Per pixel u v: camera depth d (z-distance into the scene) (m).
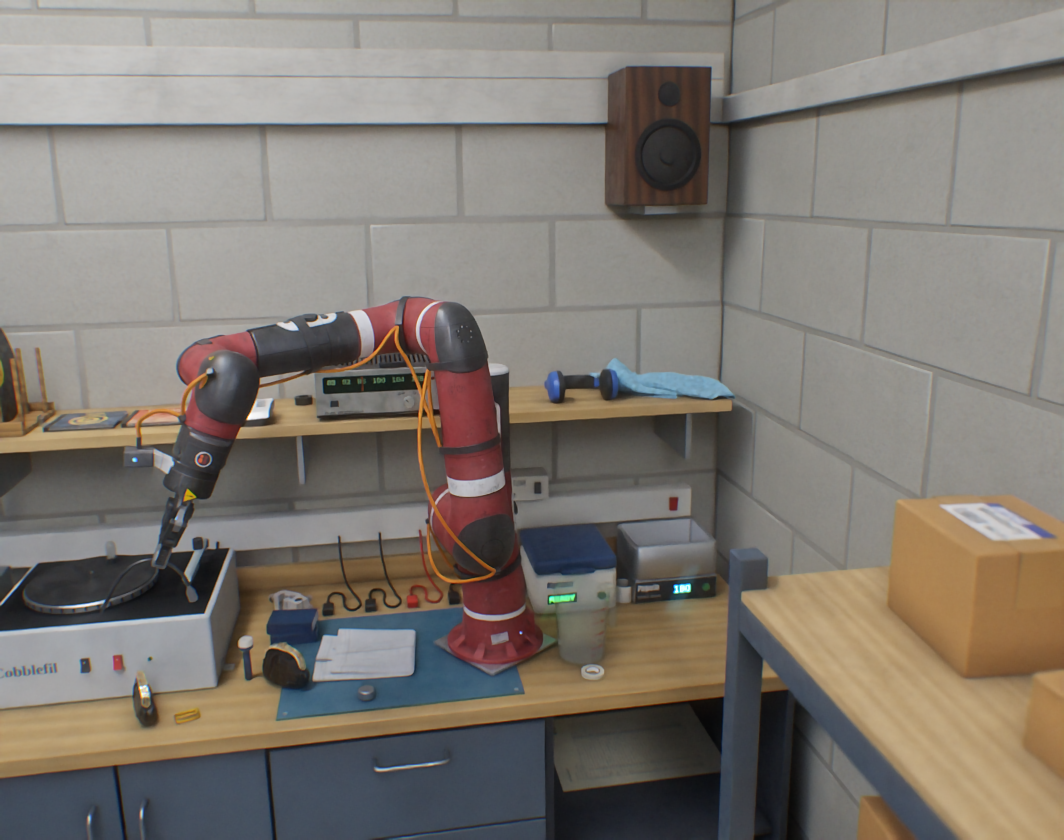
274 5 1.989
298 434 1.940
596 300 2.268
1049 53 1.144
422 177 2.128
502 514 1.647
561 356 2.285
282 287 2.129
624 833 1.987
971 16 1.331
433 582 2.252
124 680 1.781
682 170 2.043
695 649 1.944
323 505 2.266
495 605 1.880
